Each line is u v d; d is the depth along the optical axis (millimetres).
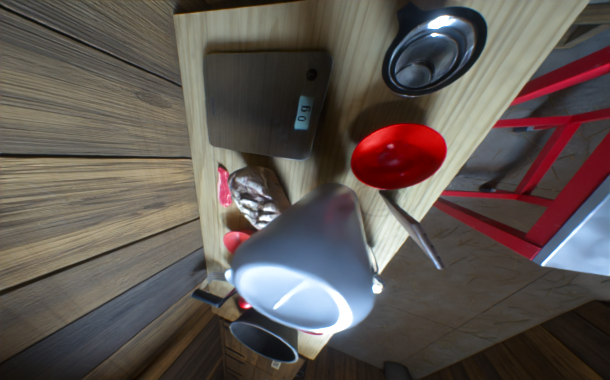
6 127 173
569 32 560
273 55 227
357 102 233
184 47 278
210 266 583
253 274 73
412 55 181
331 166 285
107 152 250
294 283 69
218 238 491
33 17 166
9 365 237
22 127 181
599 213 200
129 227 318
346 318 62
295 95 240
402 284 1266
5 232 196
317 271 59
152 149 304
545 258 241
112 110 239
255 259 67
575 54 583
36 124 188
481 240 948
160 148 316
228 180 271
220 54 248
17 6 158
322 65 214
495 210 863
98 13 200
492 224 339
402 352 1627
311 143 262
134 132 271
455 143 218
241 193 258
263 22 228
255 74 245
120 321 369
